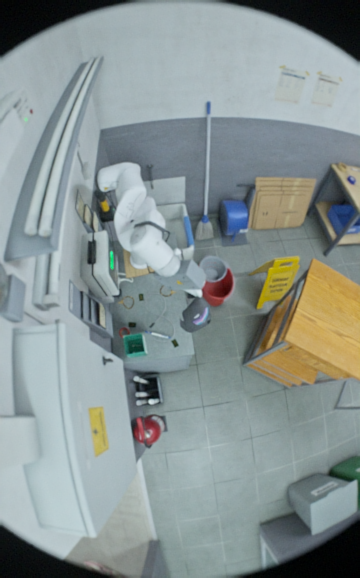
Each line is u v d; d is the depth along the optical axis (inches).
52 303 21.62
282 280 75.80
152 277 55.03
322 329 44.88
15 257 16.85
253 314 86.59
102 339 43.95
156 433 48.27
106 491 16.55
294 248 96.31
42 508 11.76
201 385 78.21
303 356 46.46
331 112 53.55
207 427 72.97
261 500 61.47
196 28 32.87
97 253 37.57
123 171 30.97
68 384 15.94
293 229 99.83
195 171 77.43
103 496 15.54
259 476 65.33
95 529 11.66
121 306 52.73
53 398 15.25
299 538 40.72
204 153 70.62
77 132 22.46
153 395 77.11
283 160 74.39
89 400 19.26
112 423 24.10
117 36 32.81
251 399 75.87
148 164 71.72
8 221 17.68
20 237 17.45
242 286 90.54
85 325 35.93
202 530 57.70
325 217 91.22
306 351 43.95
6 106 12.28
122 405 30.17
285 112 56.00
